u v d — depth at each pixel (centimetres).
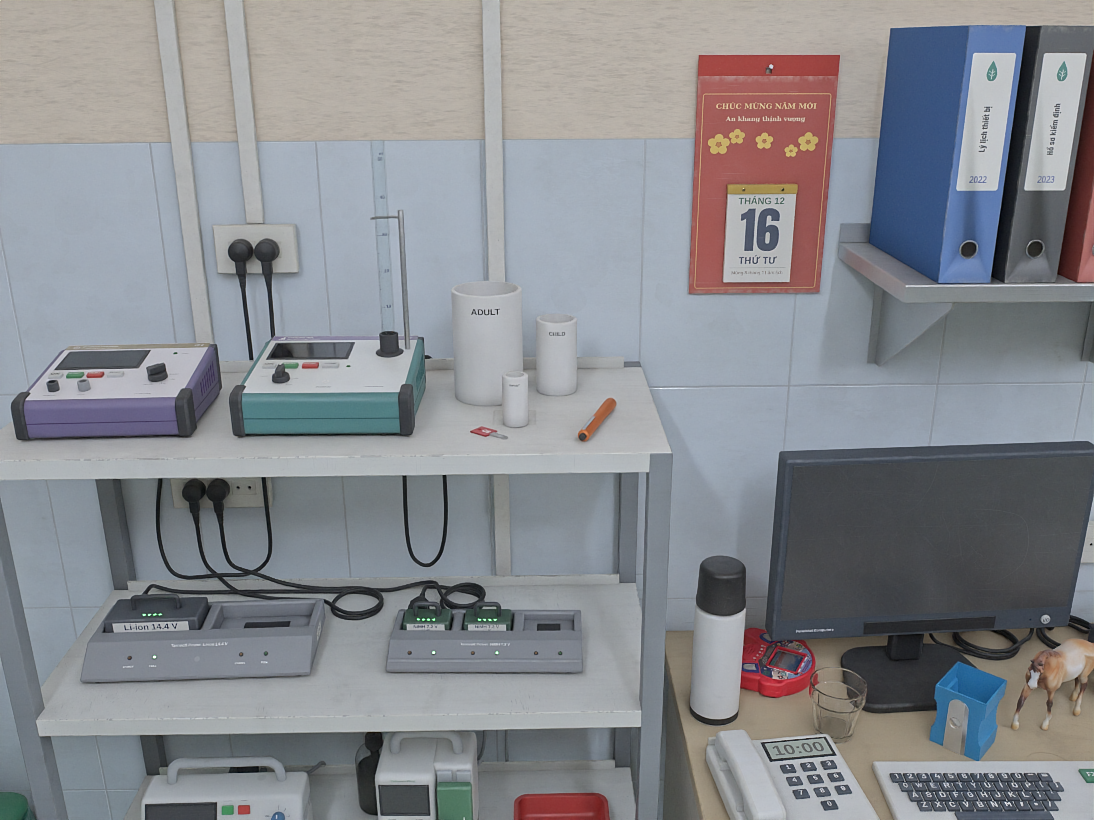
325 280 160.8
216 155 153.7
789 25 149.5
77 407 130.7
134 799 180.8
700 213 157.5
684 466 173.2
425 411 143.0
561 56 150.2
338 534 175.9
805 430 171.5
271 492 172.0
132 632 152.2
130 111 151.3
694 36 149.7
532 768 187.8
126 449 130.0
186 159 152.4
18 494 171.9
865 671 168.2
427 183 155.9
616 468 129.1
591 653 155.2
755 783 134.7
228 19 145.9
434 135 153.7
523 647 151.4
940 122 131.0
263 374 136.9
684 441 171.6
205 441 132.5
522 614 159.2
